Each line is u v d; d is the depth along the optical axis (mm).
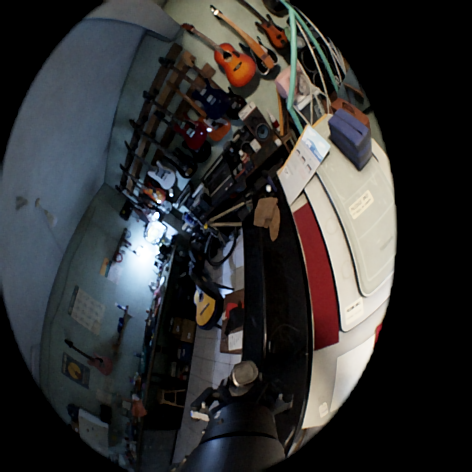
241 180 1286
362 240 187
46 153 569
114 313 1978
